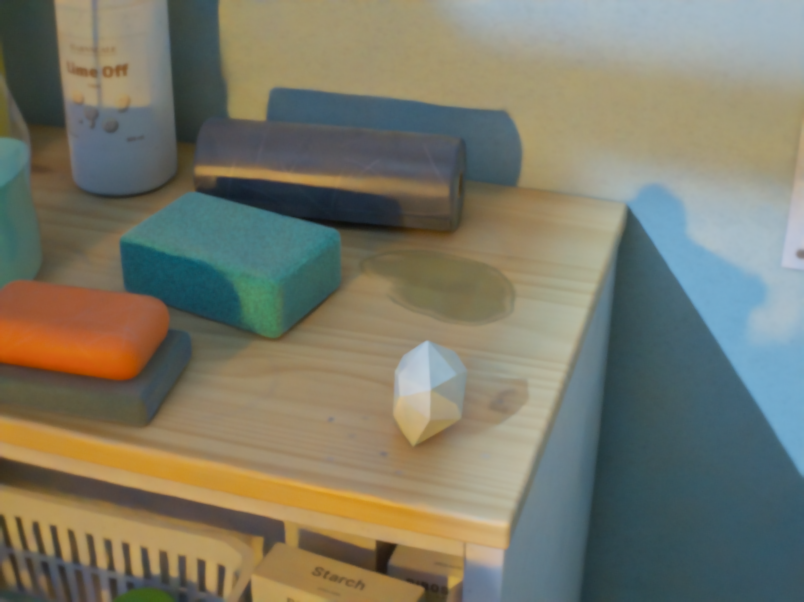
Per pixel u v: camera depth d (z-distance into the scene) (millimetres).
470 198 821
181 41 854
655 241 828
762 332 837
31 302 636
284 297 676
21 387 623
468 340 686
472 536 575
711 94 770
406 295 722
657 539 941
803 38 737
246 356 672
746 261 816
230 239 700
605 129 801
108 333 614
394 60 818
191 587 1014
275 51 838
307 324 697
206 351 675
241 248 692
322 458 603
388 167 757
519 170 831
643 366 875
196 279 688
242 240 699
